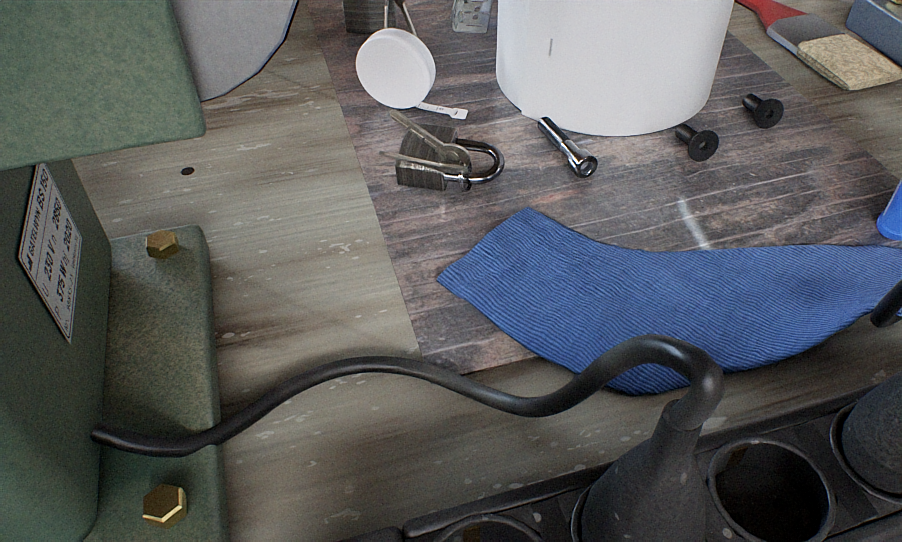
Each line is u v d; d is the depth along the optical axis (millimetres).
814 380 335
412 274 380
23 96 141
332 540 279
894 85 524
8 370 208
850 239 401
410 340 350
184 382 305
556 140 452
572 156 433
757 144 465
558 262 383
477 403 324
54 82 141
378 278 380
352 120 482
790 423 270
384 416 319
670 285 371
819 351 347
